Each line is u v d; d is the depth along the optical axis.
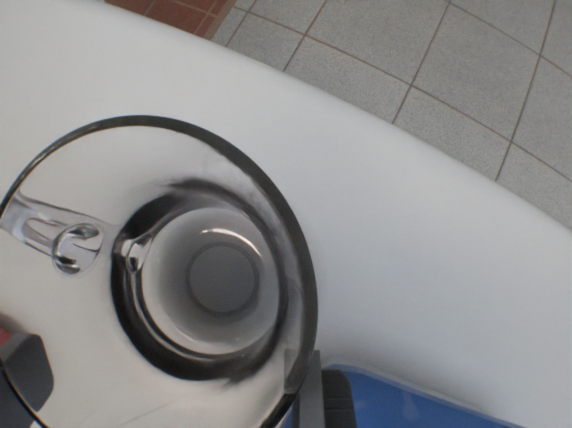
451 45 1.109
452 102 1.097
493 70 1.101
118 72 0.229
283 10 1.128
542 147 1.081
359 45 1.115
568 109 1.087
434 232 0.218
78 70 0.230
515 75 1.098
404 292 0.216
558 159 1.077
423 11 1.118
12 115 0.230
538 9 1.112
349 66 1.111
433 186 0.219
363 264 0.218
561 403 0.208
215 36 1.128
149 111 0.227
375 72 1.108
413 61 1.108
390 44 1.113
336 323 0.216
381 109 1.100
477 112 1.093
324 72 1.111
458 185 0.219
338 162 0.222
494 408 0.210
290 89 0.226
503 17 1.112
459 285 0.215
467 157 1.085
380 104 1.101
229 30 1.128
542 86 1.094
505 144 1.085
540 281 0.214
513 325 0.213
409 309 0.215
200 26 1.133
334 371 0.107
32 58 0.232
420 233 0.218
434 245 0.217
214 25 1.132
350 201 0.220
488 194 0.219
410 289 0.216
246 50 1.122
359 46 1.114
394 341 0.214
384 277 0.217
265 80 0.226
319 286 0.217
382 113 1.099
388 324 0.215
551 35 1.105
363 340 0.215
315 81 1.110
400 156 0.221
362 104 1.102
